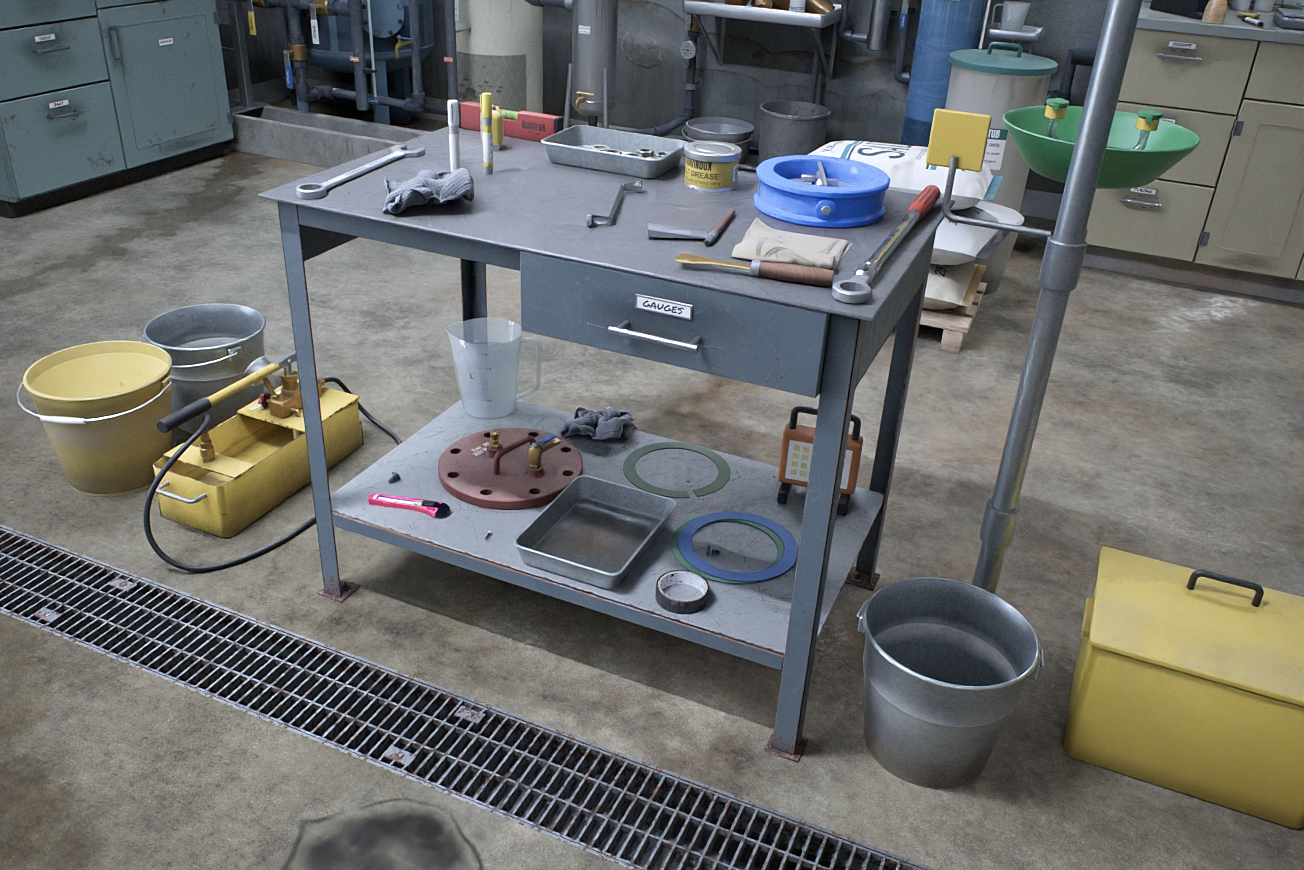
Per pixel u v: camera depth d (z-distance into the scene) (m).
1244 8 3.835
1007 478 1.778
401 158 1.948
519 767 1.766
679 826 1.806
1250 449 2.818
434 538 1.947
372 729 1.818
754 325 1.468
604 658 1.990
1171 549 2.392
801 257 1.534
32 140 3.862
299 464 2.414
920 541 2.374
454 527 1.981
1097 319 3.561
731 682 1.950
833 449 1.520
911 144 4.283
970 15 4.019
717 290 1.468
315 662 1.955
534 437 2.242
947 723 1.656
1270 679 1.637
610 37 4.195
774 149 4.383
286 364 2.430
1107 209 3.840
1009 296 3.709
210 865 1.561
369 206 1.698
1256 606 1.795
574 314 1.580
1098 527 2.457
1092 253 3.989
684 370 3.077
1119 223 3.843
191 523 2.283
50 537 2.239
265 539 2.268
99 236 3.813
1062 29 4.201
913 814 1.703
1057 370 3.194
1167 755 1.742
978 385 3.080
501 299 3.476
